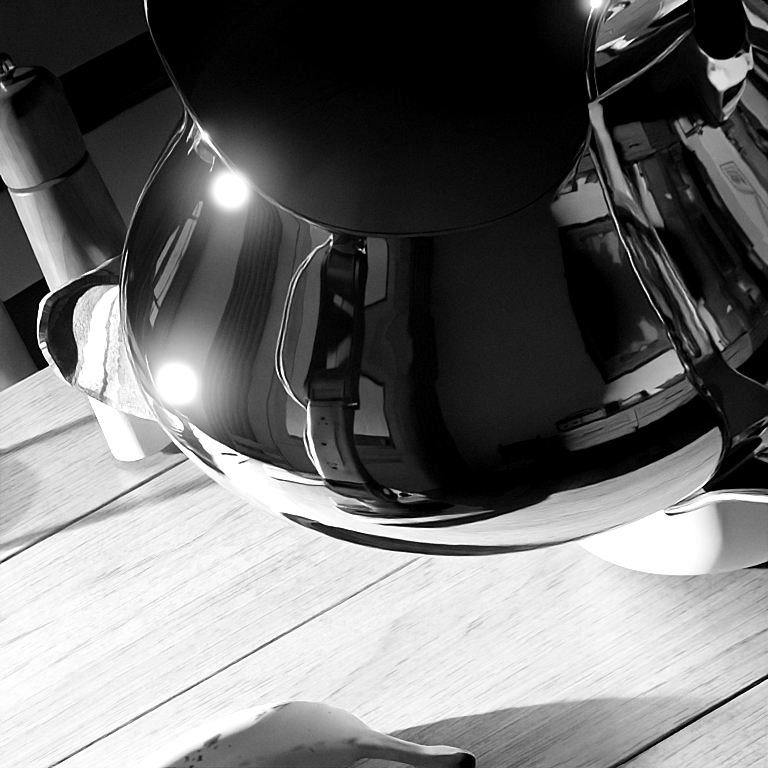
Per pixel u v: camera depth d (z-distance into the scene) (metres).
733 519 0.706
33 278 1.341
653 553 0.726
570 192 0.397
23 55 1.283
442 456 0.413
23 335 2.471
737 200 0.409
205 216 0.435
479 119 0.546
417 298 0.406
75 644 0.871
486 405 0.407
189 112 0.425
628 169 0.398
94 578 0.906
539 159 0.545
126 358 0.886
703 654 0.716
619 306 0.402
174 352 0.446
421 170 0.551
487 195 0.550
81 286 0.929
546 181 0.545
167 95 1.314
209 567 0.878
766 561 0.727
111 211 0.987
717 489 0.448
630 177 0.399
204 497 0.925
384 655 0.784
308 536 0.868
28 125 0.942
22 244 1.326
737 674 0.701
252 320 0.426
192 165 0.439
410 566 0.823
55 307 0.929
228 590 0.859
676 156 0.403
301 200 0.546
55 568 0.926
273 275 0.421
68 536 0.943
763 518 0.705
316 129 0.543
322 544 0.859
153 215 0.461
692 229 0.405
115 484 0.964
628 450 0.411
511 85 0.541
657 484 0.421
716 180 0.407
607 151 0.396
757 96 0.418
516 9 0.524
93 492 0.966
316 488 0.430
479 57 0.538
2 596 0.924
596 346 0.403
